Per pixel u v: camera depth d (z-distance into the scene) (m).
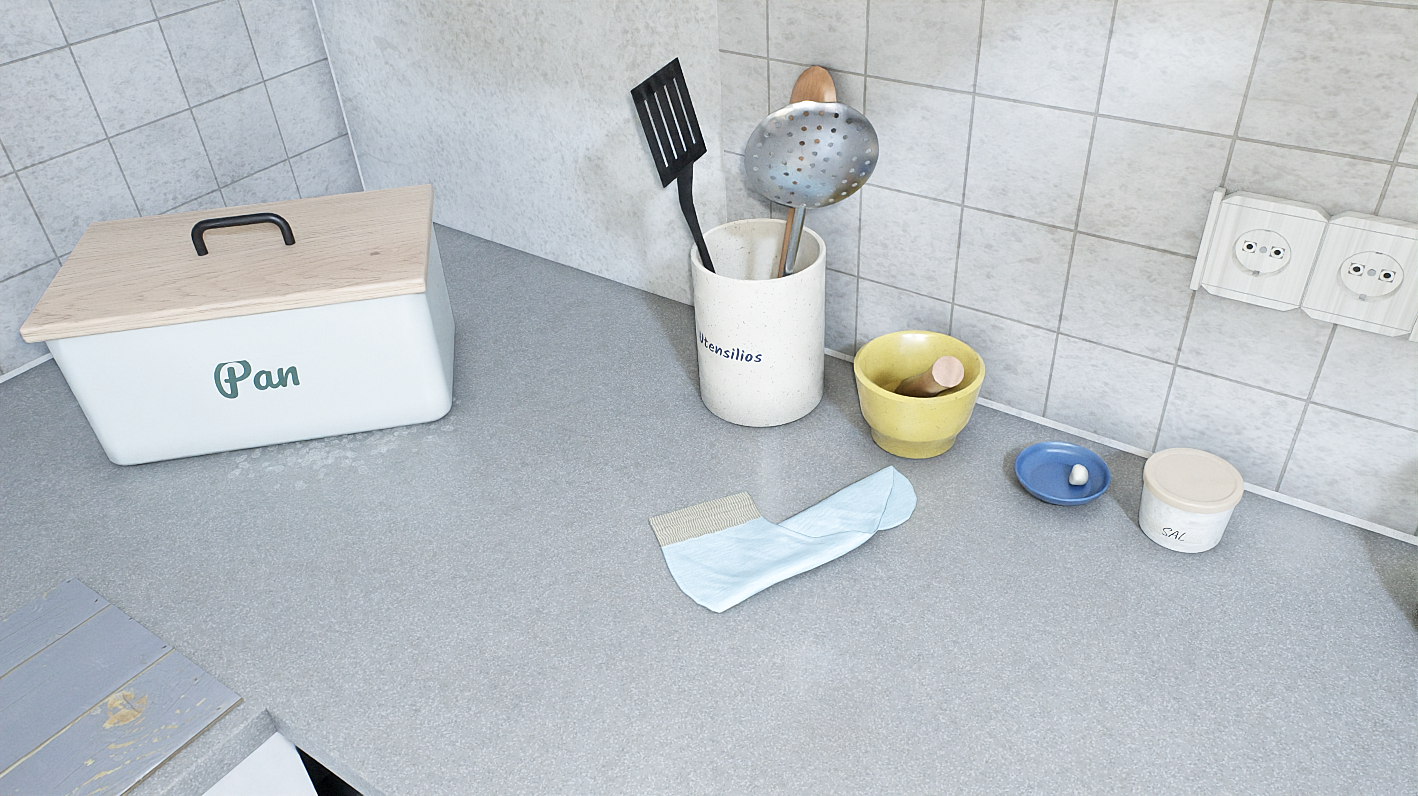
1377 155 0.725
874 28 0.889
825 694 0.759
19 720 0.779
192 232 0.990
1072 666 0.768
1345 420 0.831
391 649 0.815
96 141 1.154
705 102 1.045
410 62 1.275
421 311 0.978
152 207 1.226
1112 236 0.862
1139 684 0.752
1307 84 0.727
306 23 1.314
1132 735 0.719
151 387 0.969
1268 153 0.763
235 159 1.292
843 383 1.065
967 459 0.959
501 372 1.114
